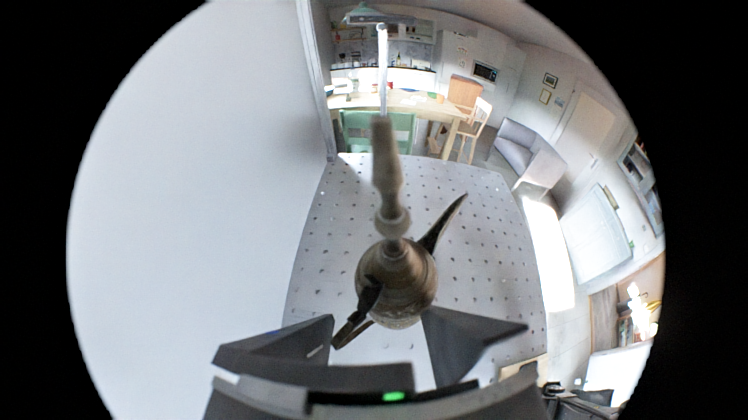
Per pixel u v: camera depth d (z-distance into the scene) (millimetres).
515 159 1168
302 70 245
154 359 55
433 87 2004
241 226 218
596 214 597
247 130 179
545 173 992
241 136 171
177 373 79
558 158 772
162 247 88
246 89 135
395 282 81
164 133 53
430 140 1444
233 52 64
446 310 88
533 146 1126
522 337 288
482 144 1929
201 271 146
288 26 102
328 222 455
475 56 1094
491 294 347
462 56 1173
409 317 96
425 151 1761
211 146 126
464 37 795
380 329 337
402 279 80
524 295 334
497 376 260
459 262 388
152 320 68
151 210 69
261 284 278
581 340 655
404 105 868
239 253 218
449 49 1128
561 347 720
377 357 312
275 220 313
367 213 460
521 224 431
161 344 71
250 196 229
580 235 889
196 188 124
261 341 56
